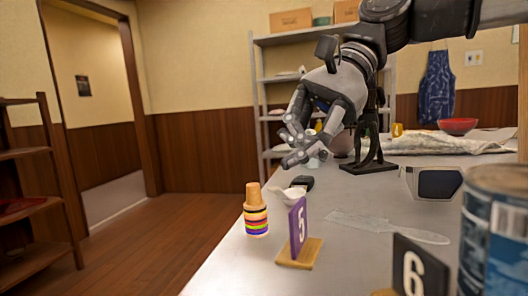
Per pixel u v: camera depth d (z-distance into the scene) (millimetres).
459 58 2351
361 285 257
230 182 3182
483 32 2271
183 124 3188
